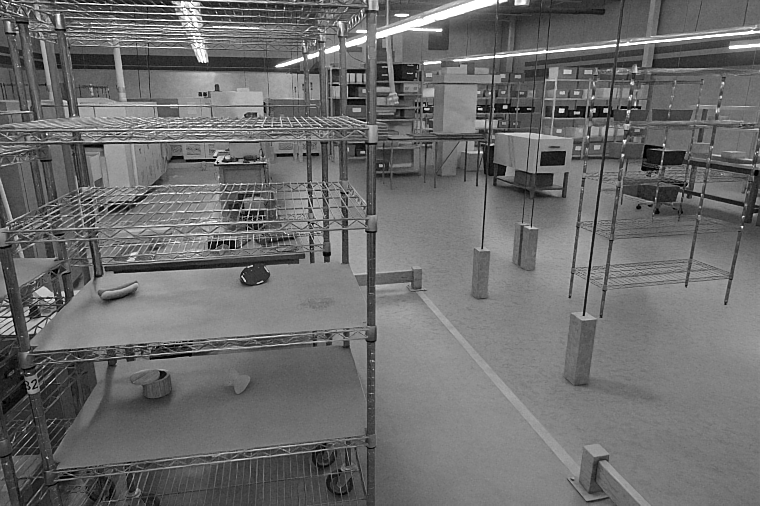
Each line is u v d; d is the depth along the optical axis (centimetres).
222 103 762.9
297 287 175.2
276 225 704.7
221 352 257.4
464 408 295.5
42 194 188.6
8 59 1821.4
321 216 758.0
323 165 209.1
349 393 177.4
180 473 243.8
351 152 1382.4
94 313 153.7
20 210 375.6
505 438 269.9
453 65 1188.7
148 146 895.2
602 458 227.4
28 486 164.8
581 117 1420.5
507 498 229.7
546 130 1439.7
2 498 147.6
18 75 176.5
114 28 166.3
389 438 269.4
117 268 264.7
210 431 157.1
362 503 226.5
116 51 966.8
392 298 454.4
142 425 159.7
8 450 136.7
